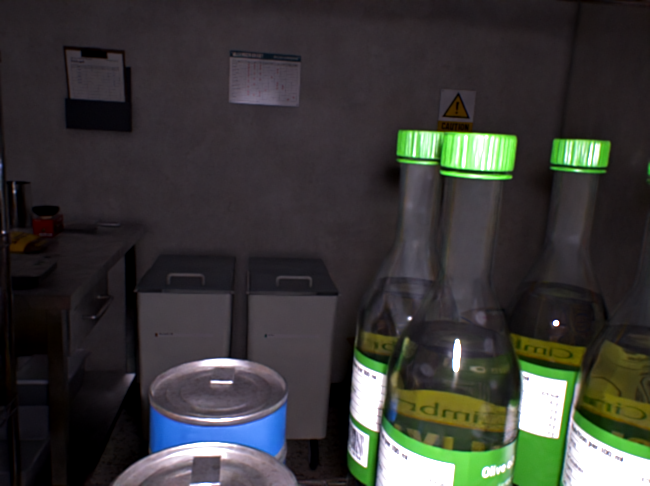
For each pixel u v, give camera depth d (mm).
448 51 2503
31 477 1700
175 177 2472
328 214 2586
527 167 2654
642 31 2110
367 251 2643
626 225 2160
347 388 2644
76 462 1886
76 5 2290
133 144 2423
